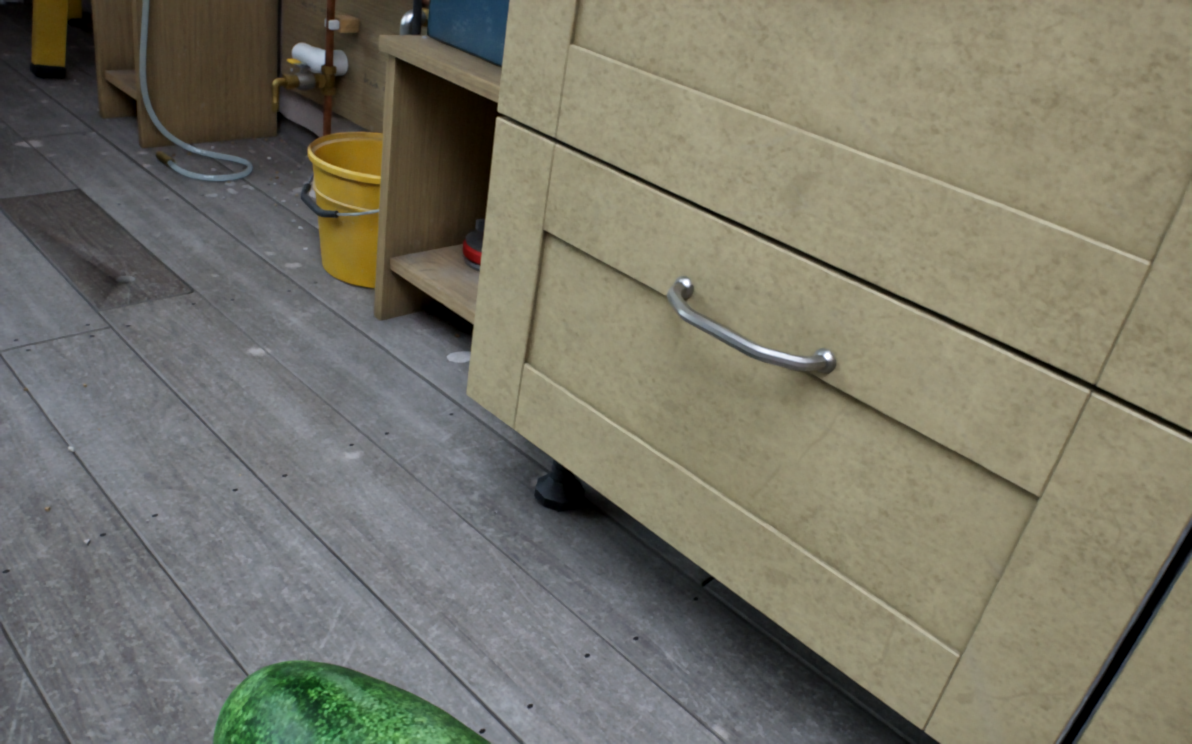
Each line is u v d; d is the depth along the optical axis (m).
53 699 0.725
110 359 1.153
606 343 0.785
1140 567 0.524
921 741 0.850
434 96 1.252
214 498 0.967
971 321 0.557
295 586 0.880
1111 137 0.484
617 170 0.728
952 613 0.622
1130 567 0.528
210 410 1.099
